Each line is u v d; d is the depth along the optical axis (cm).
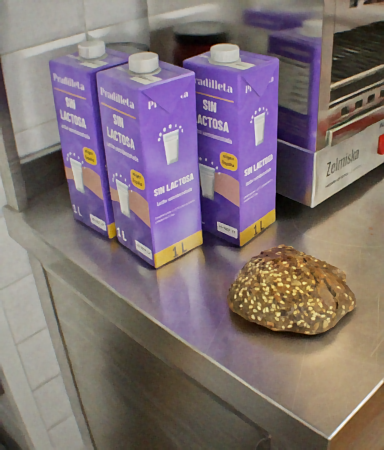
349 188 73.9
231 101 53.9
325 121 61.6
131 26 75.7
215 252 61.7
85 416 89.8
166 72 52.0
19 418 87.1
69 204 69.5
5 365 79.4
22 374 82.6
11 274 75.3
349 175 70.3
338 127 63.6
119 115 52.0
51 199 70.5
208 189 61.2
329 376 47.3
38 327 82.4
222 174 58.9
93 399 82.7
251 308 51.2
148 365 63.4
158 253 58.3
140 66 50.7
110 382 74.3
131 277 57.8
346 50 73.6
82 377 81.7
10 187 66.4
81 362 79.0
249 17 60.4
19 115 67.6
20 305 78.3
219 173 59.1
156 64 51.6
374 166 74.7
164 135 52.7
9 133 62.7
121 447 84.0
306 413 44.0
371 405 46.6
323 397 45.4
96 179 59.5
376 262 60.7
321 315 50.3
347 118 65.0
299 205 70.1
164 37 70.8
